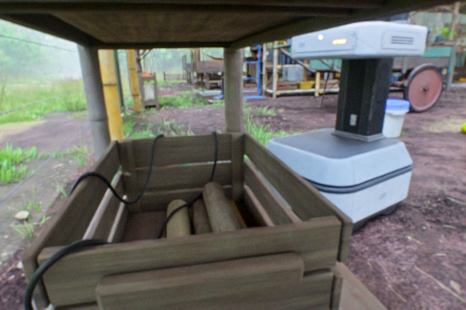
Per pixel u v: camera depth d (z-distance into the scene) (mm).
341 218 280
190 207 690
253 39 750
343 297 436
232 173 674
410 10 310
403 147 1068
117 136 1738
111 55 1624
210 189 586
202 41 949
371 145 1060
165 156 640
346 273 488
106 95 1658
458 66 9793
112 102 1677
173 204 608
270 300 287
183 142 638
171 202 625
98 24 531
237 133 653
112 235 515
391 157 1016
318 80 5331
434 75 3262
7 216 1210
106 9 309
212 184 608
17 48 21077
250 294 280
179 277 237
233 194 691
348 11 369
